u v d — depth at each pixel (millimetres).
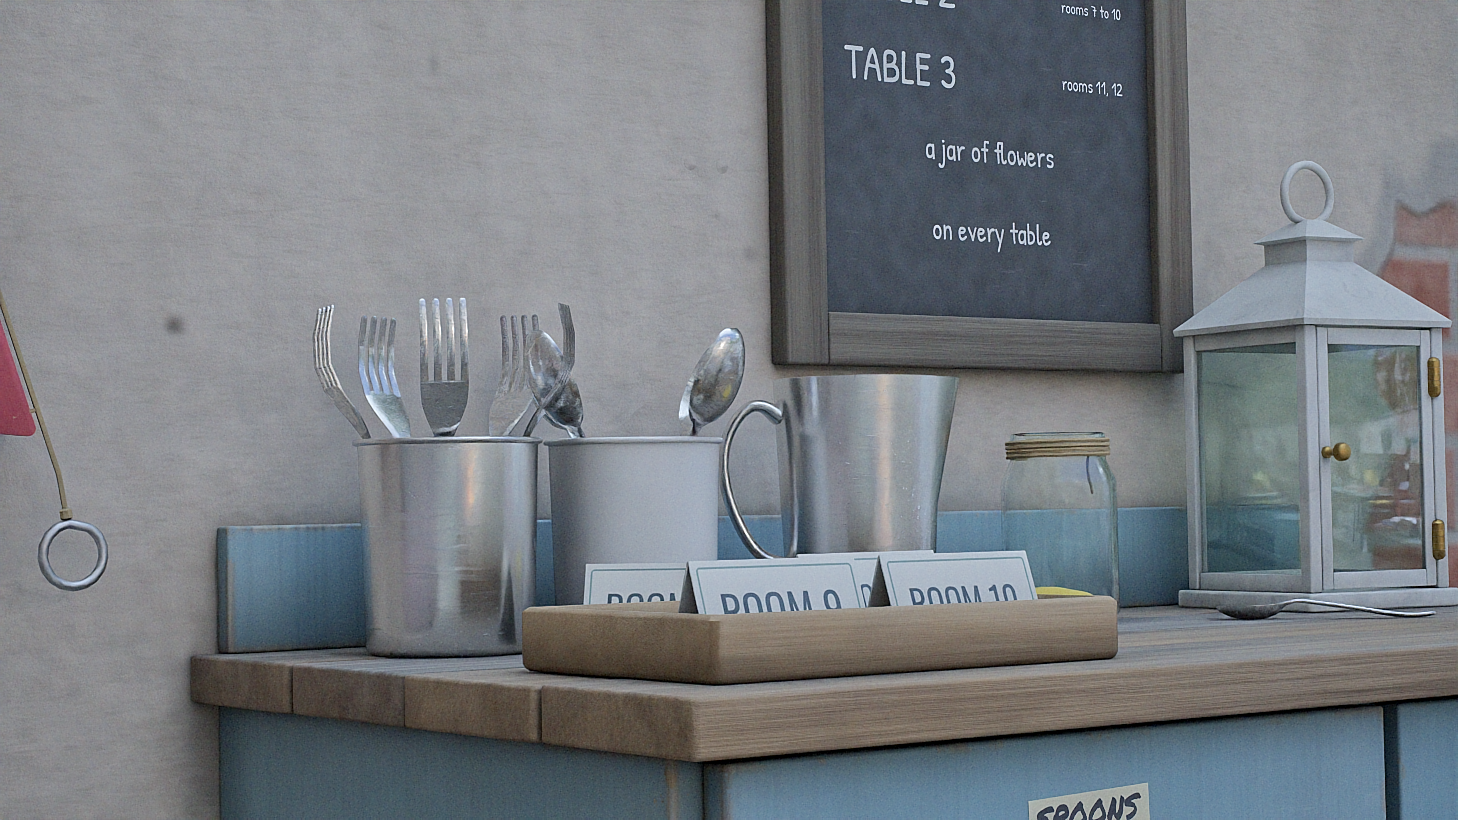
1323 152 1975
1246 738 1244
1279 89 1949
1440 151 2055
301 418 1464
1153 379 1859
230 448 1438
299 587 1440
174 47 1428
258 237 1453
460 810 1209
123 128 1408
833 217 1682
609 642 1161
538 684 1139
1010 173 1773
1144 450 1851
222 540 1422
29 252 1375
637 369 1599
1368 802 1293
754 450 1649
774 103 1658
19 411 1327
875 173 1704
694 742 1036
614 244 1592
